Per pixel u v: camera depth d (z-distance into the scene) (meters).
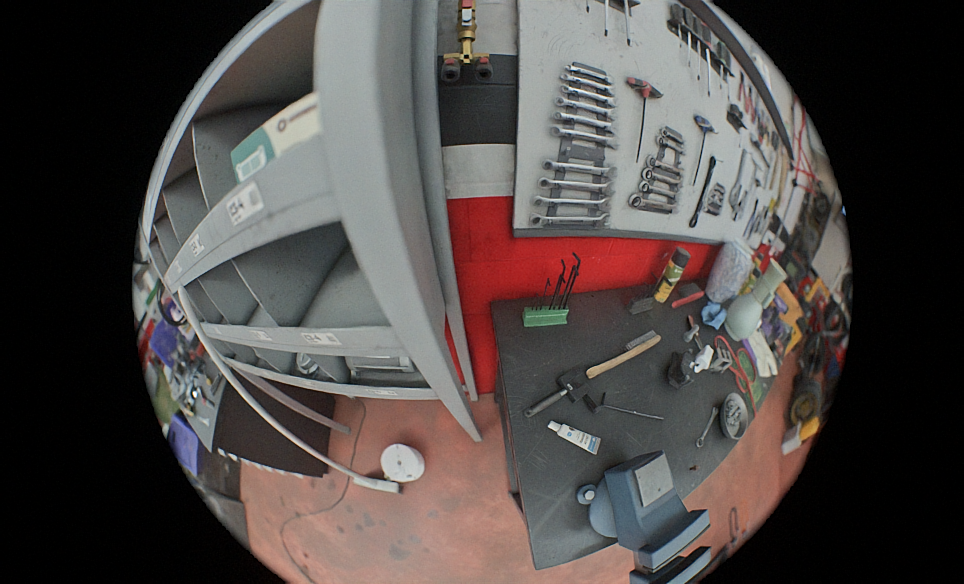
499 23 0.151
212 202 0.057
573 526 0.179
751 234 0.510
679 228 0.472
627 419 0.335
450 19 0.136
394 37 0.053
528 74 0.222
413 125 0.243
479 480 0.789
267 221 0.093
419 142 0.278
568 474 0.268
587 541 0.143
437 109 0.253
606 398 0.381
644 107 0.235
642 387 0.385
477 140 0.322
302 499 0.406
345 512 0.474
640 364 0.433
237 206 0.071
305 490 0.473
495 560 0.388
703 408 0.293
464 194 0.395
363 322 0.245
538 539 0.167
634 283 0.654
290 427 0.548
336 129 0.070
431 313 0.202
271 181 0.075
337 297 0.279
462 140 0.319
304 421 0.672
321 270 0.301
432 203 0.359
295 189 0.087
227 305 0.162
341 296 0.281
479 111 0.283
